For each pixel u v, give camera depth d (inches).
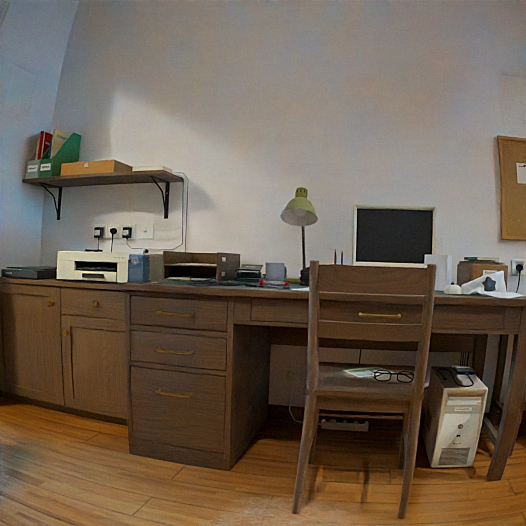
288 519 50.02
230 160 92.50
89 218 100.11
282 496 56.48
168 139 95.62
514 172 79.02
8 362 85.48
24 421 76.07
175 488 57.52
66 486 53.66
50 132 103.00
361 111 86.36
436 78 82.64
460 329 57.08
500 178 79.89
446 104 82.37
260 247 91.19
